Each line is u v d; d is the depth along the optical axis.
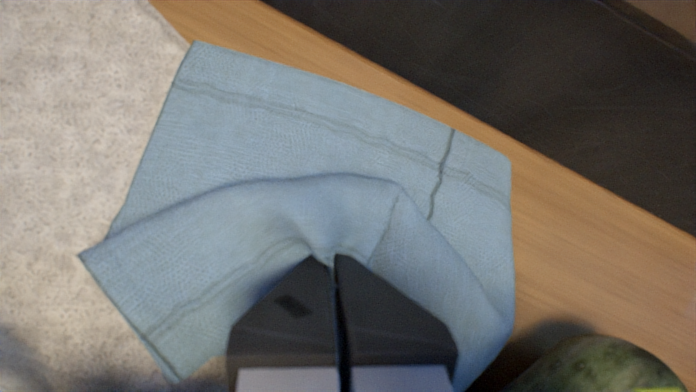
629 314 0.214
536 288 0.207
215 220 0.161
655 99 0.232
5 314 0.164
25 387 0.147
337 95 0.196
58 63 0.177
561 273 0.209
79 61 0.179
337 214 0.166
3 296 0.166
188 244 0.158
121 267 0.149
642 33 0.197
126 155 0.179
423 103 0.205
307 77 0.194
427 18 0.253
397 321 0.129
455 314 0.173
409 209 0.174
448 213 0.196
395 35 0.282
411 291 0.174
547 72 0.250
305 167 0.185
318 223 0.159
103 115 0.179
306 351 0.115
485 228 0.195
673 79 0.214
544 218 0.210
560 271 0.209
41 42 0.177
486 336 0.174
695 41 0.172
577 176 0.216
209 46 0.185
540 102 0.280
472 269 0.193
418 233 0.174
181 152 0.180
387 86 0.203
